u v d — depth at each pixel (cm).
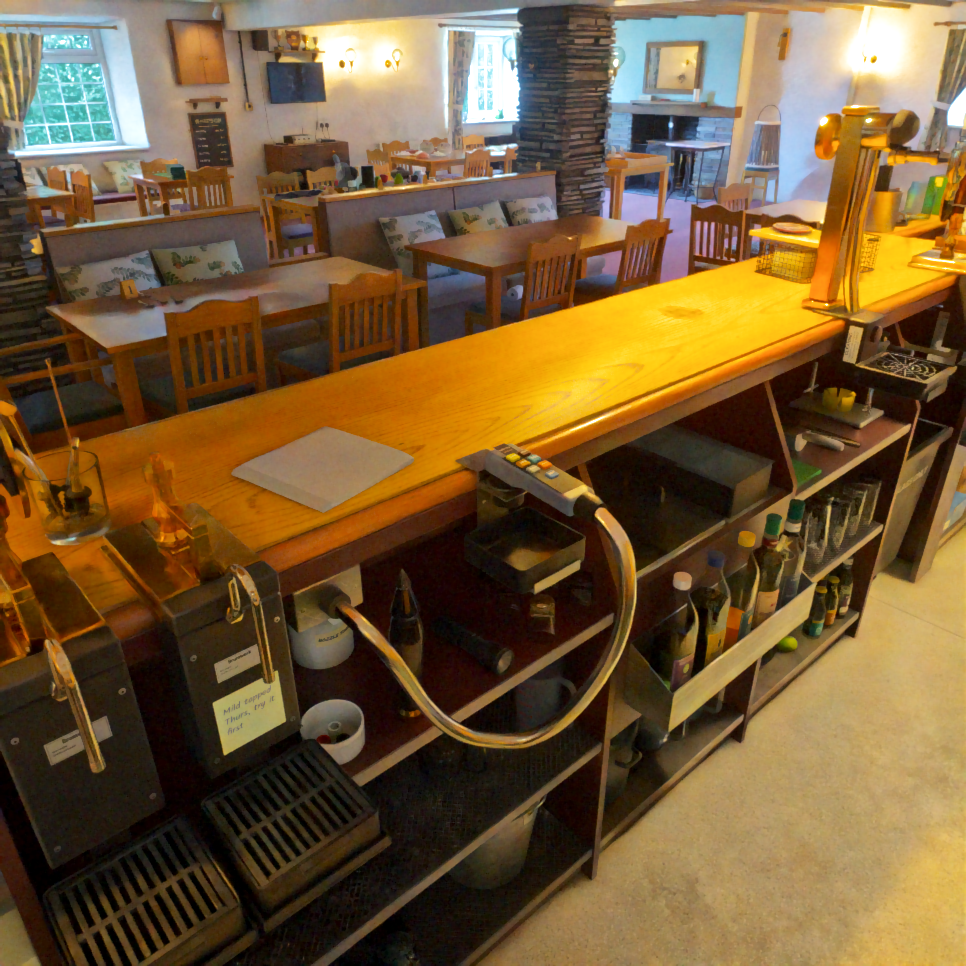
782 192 1016.4
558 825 176.4
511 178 528.1
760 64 985.4
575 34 518.2
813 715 219.4
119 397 321.1
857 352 172.9
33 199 591.7
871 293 192.3
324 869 84.1
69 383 386.1
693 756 193.8
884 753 207.2
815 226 433.2
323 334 417.2
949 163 151.3
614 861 179.6
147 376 362.3
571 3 514.2
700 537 157.6
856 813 190.7
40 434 289.6
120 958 77.4
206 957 76.6
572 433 121.5
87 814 77.7
